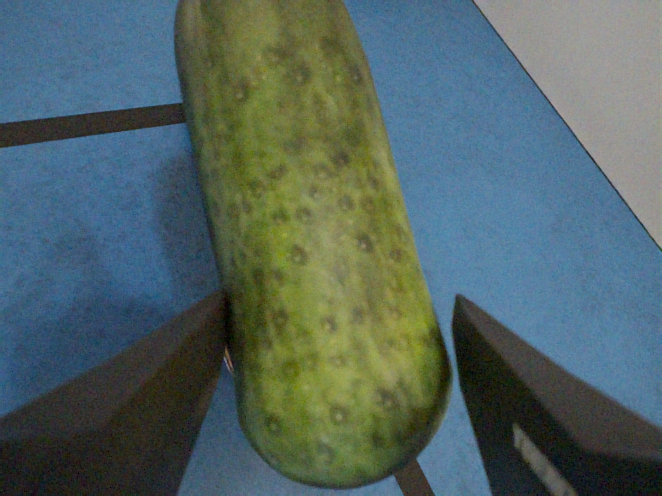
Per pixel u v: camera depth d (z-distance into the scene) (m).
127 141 0.318
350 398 0.102
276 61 0.115
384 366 0.105
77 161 0.299
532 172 0.459
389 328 0.108
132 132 0.323
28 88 0.311
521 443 0.088
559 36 0.502
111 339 0.259
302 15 0.117
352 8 0.479
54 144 0.299
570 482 0.073
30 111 0.304
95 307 0.263
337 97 0.117
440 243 0.375
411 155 0.410
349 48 0.124
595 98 0.489
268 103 0.113
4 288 0.252
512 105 0.500
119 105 0.329
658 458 0.058
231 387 0.269
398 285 0.113
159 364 0.089
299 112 0.113
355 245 0.110
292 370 0.105
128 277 0.277
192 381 0.103
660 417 0.372
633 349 0.396
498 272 0.383
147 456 0.087
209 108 0.119
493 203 0.419
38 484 0.060
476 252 0.384
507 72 0.526
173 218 0.304
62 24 0.344
